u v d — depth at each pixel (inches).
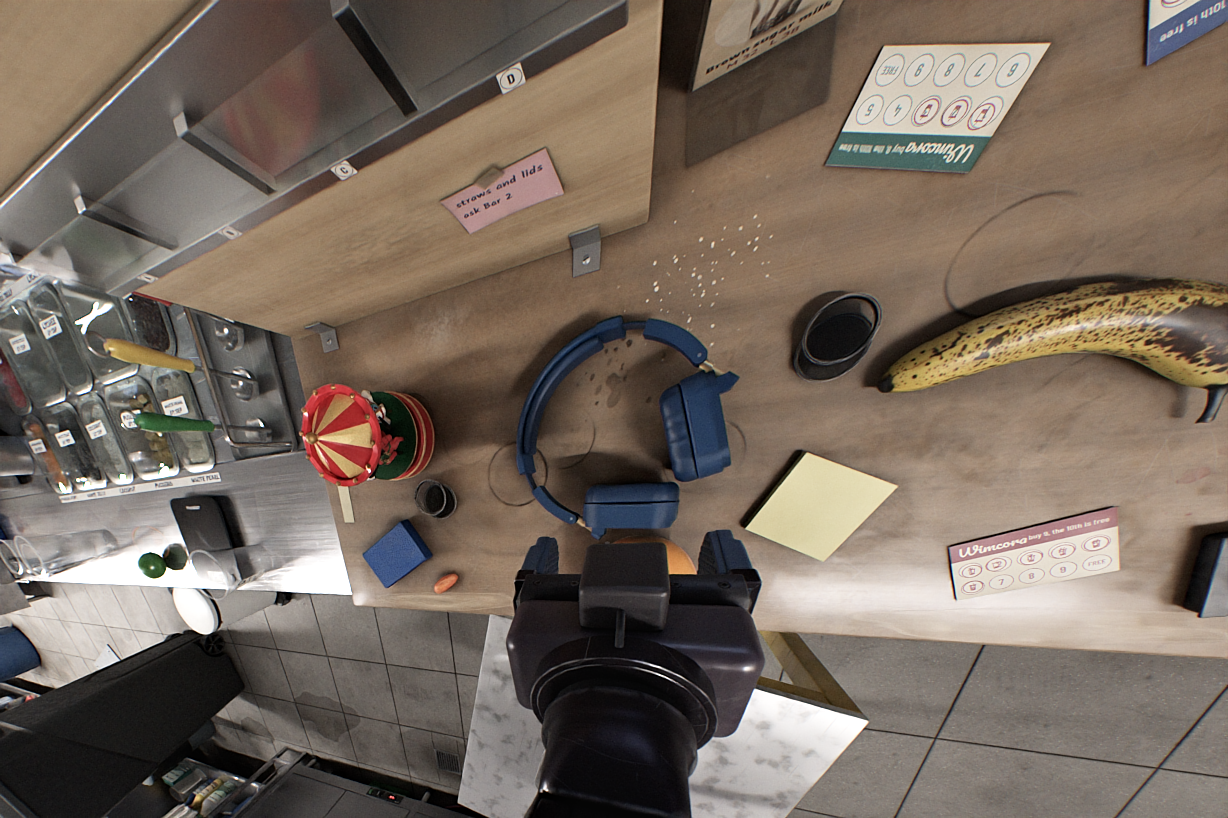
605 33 6.16
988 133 9.64
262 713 105.36
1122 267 9.70
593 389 15.27
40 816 65.07
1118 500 11.22
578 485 16.95
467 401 17.38
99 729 73.30
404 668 75.58
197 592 64.51
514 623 6.79
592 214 11.86
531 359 15.70
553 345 15.20
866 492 13.03
